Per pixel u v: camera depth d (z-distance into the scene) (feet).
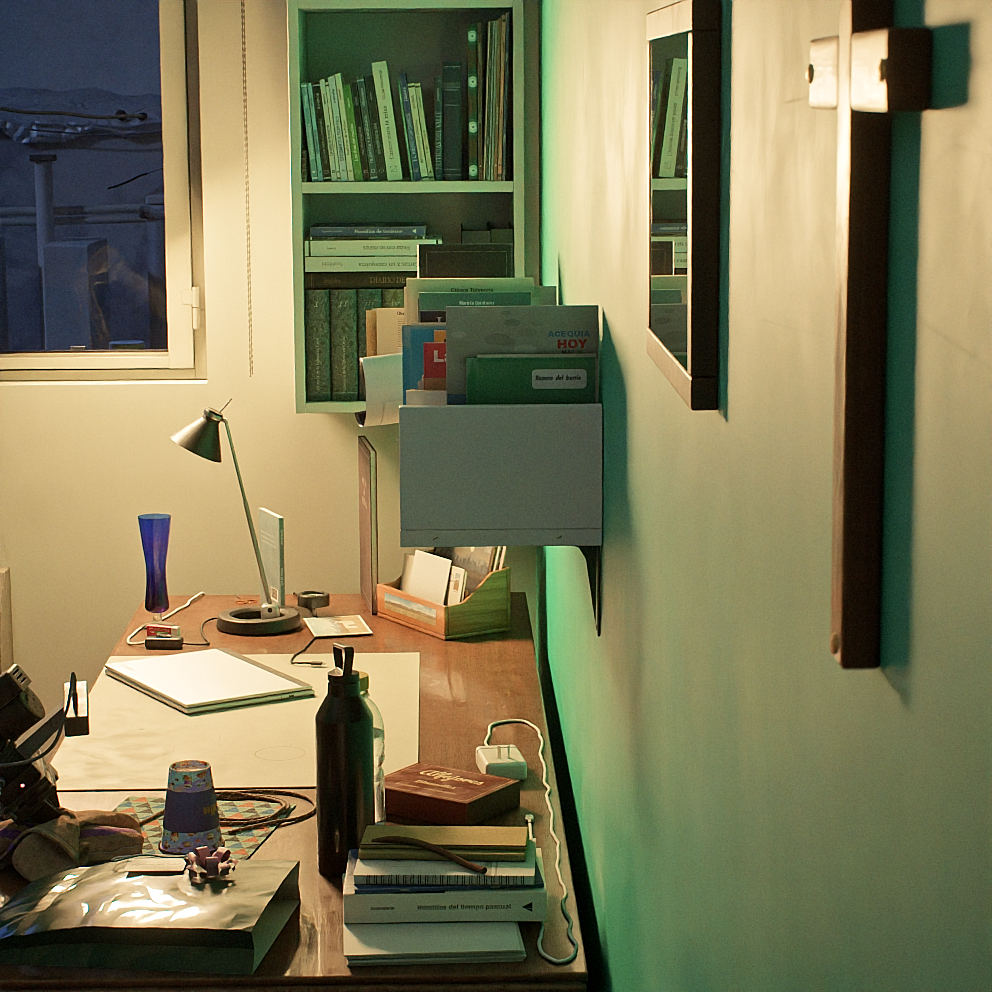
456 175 14.510
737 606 4.815
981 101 2.587
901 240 3.048
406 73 15.222
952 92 2.734
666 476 6.349
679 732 6.056
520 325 8.900
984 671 2.598
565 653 11.948
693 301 5.083
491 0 14.275
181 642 13.890
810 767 3.859
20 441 15.567
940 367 2.815
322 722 9.745
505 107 14.338
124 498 15.644
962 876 2.720
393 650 13.824
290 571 15.749
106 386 15.521
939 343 2.819
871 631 3.211
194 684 12.790
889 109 2.845
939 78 2.805
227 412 15.566
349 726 9.718
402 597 14.438
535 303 12.106
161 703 12.614
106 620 15.775
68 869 9.804
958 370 2.716
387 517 15.704
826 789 3.697
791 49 3.995
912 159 2.971
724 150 4.965
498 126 14.545
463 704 12.597
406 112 14.440
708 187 5.044
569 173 11.135
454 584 14.202
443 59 15.213
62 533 15.673
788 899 4.126
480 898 9.139
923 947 2.949
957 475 2.726
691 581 5.721
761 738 4.463
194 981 8.723
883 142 3.104
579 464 8.895
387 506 15.692
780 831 4.218
